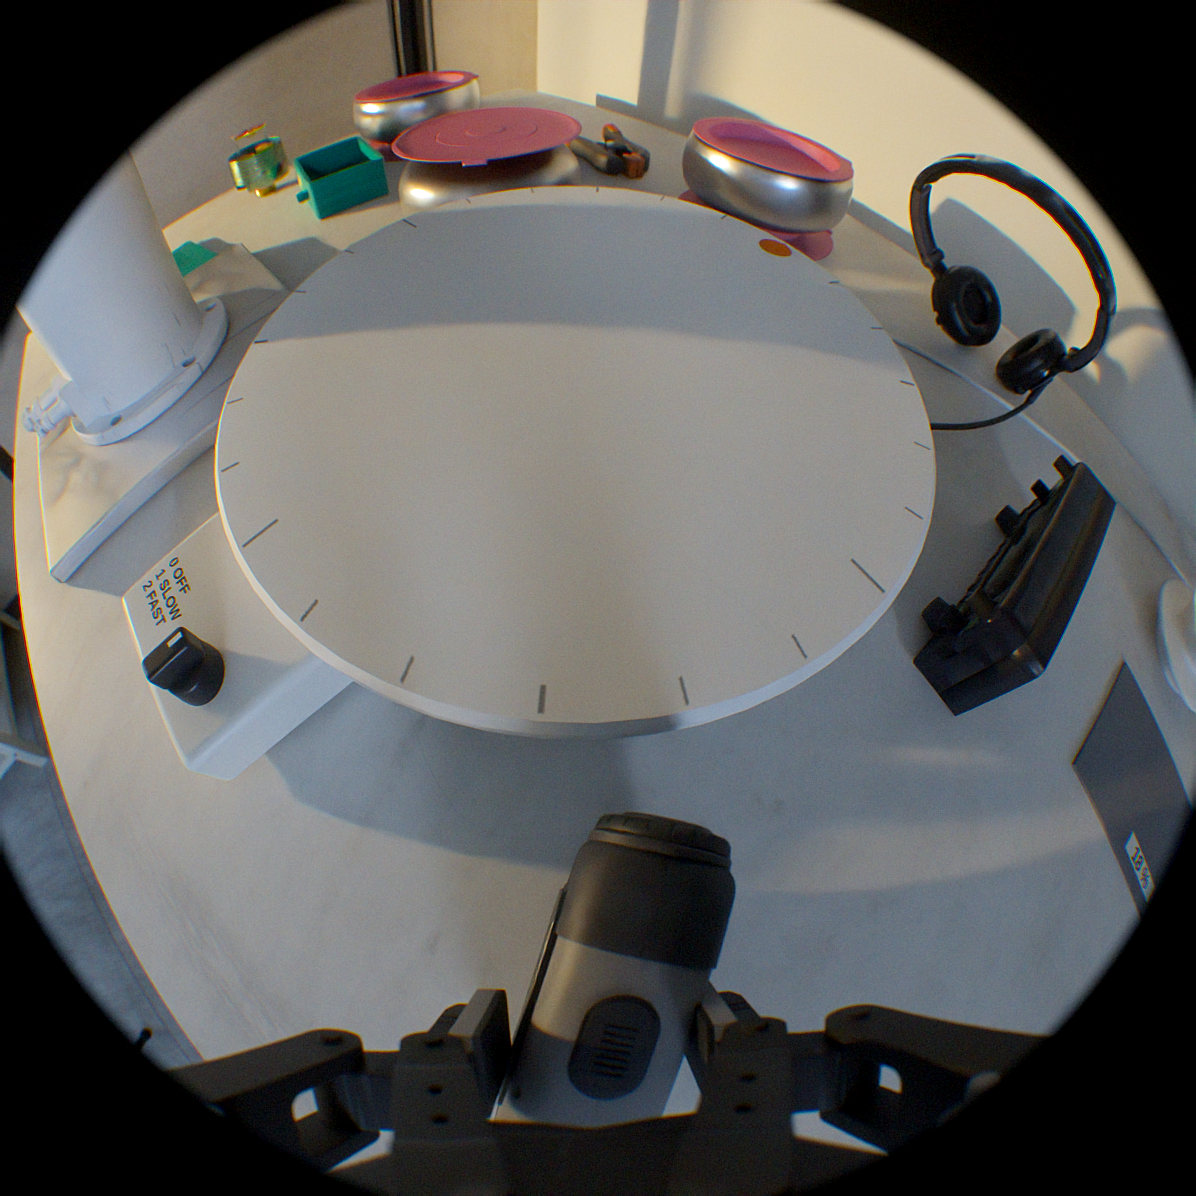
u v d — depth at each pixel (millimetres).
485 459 177
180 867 161
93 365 193
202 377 248
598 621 155
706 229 248
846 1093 62
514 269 223
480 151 257
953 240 391
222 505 168
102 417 225
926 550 234
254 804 176
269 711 161
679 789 189
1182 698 188
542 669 149
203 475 236
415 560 161
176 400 239
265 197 378
